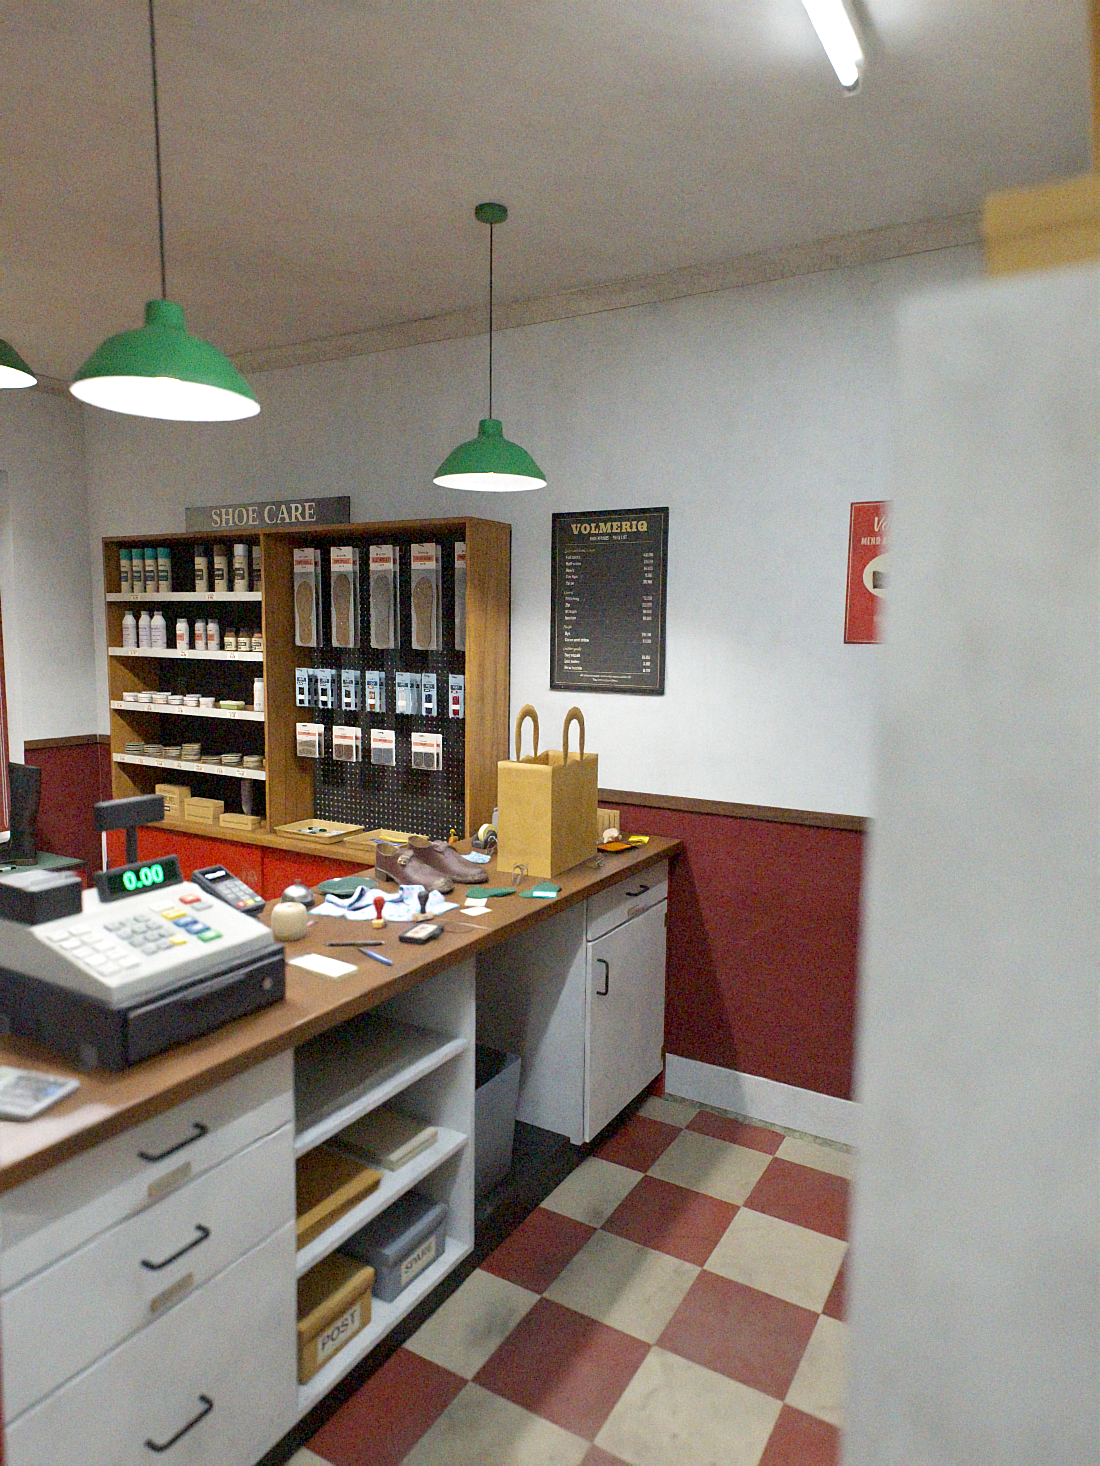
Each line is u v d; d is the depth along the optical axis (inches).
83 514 181.89
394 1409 77.60
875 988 26.85
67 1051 60.45
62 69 77.20
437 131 85.19
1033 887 24.55
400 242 109.47
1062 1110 24.70
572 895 98.96
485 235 107.15
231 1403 64.82
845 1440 28.57
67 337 148.42
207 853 154.56
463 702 133.78
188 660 170.44
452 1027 89.27
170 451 169.33
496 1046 114.40
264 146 88.44
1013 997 25.03
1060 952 24.37
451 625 140.01
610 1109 114.45
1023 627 24.11
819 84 77.38
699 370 118.29
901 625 25.60
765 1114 122.37
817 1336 86.17
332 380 148.75
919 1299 27.04
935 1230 26.63
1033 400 23.56
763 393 114.49
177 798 162.65
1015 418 23.79
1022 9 68.32
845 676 112.55
